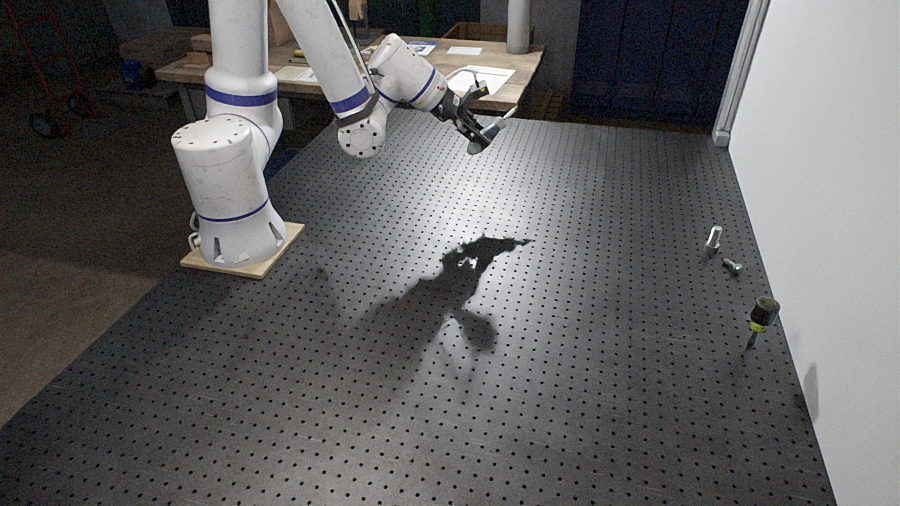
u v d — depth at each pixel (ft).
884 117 2.630
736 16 11.111
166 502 2.624
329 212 4.697
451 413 3.007
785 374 3.185
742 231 4.359
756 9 4.939
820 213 3.182
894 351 2.284
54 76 16.362
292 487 2.674
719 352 3.331
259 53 3.935
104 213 10.060
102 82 15.855
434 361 3.313
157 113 13.888
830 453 2.682
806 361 3.087
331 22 3.460
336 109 3.750
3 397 6.675
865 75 2.879
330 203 4.816
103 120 13.542
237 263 4.004
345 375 3.238
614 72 12.399
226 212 3.822
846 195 2.898
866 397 2.441
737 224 4.440
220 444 2.875
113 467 2.778
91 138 12.734
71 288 8.333
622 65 12.264
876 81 2.755
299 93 7.483
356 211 4.705
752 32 5.053
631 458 2.768
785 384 3.126
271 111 4.206
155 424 2.983
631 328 3.515
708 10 11.184
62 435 2.937
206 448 2.858
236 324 3.604
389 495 2.632
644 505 2.570
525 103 8.738
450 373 3.236
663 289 3.810
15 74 15.906
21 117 13.835
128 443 2.890
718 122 5.574
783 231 3.717
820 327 2.977
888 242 2.444
